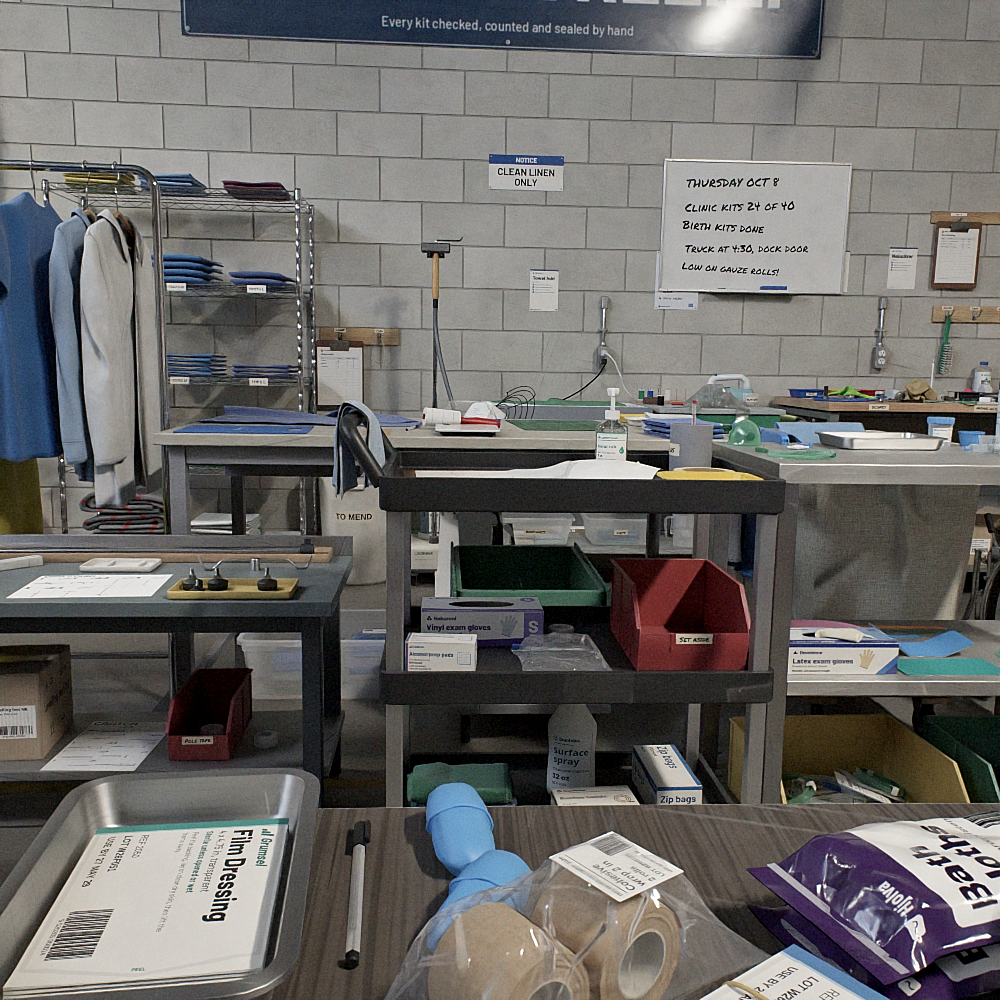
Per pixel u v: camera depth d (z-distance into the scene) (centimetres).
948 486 257.3
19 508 292.6
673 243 470.9
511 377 476.9
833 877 51.6
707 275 474.2
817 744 243.7
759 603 163.3
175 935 50.7
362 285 466.3
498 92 456.5
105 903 53.6
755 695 164.5
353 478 180.8
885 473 194.1
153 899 54.0
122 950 49.4
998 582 293.2
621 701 163.2
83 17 441.1
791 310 480.3
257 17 444.7
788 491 195.0
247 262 461.2
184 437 240.7
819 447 231.9
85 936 50.6
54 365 273.1
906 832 54.1
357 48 449.9
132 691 303.7
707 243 471.9
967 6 463.7
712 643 173.1
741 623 176.8
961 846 52.9
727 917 55.5
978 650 226.1
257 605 195.5
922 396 441.1
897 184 474.2
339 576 219.3
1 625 198.8
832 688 202.1
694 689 163.7
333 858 61.2
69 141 448.5
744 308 478.7
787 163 467.9
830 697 268.4
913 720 279.3
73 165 266.0
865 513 257.3
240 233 459.0
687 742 208.8
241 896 54.4
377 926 54.0
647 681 163.0
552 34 453.4
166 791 64.3
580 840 64.0
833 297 480.6
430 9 448.6
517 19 451.5
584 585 290.5
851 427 328.5
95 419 256.2
